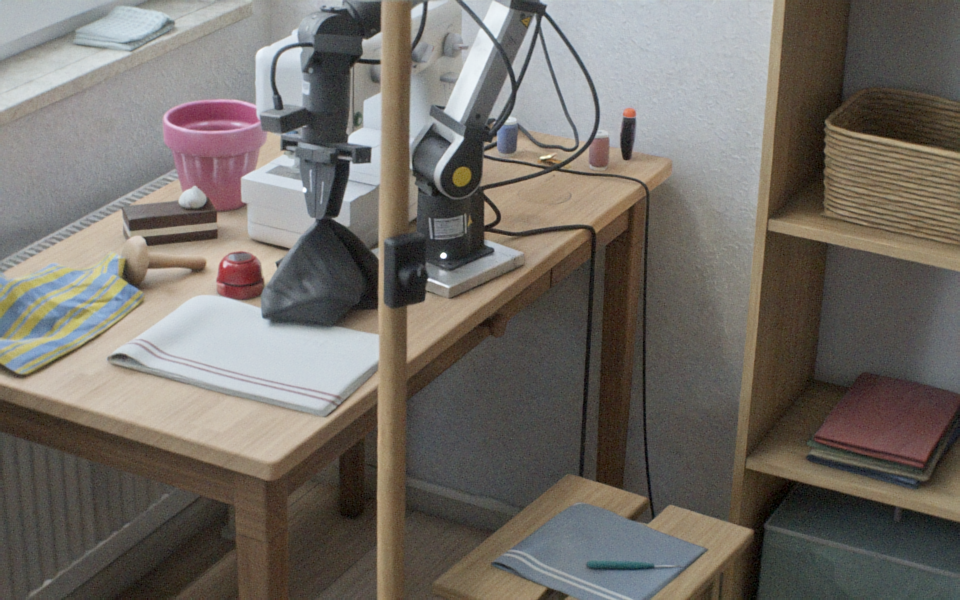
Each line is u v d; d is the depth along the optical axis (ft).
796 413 9.832
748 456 9.423
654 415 10.812
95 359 7.884
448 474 11.587
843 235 8.782
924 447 9.204
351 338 8.078
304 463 7.641
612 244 10.171
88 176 9.857
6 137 9.218
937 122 9.247
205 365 7.814
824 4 9.023
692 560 8.475
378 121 9.458
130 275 8.476
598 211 9.443
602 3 10.084
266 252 8.892
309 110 8.108
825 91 9.312
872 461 9.233
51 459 9.545
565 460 11.180
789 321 9.571
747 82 9.878
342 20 8.009
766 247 8.995
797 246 9.425
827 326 10.048
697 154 10.145
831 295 9.978
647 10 9.985
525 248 9.017
